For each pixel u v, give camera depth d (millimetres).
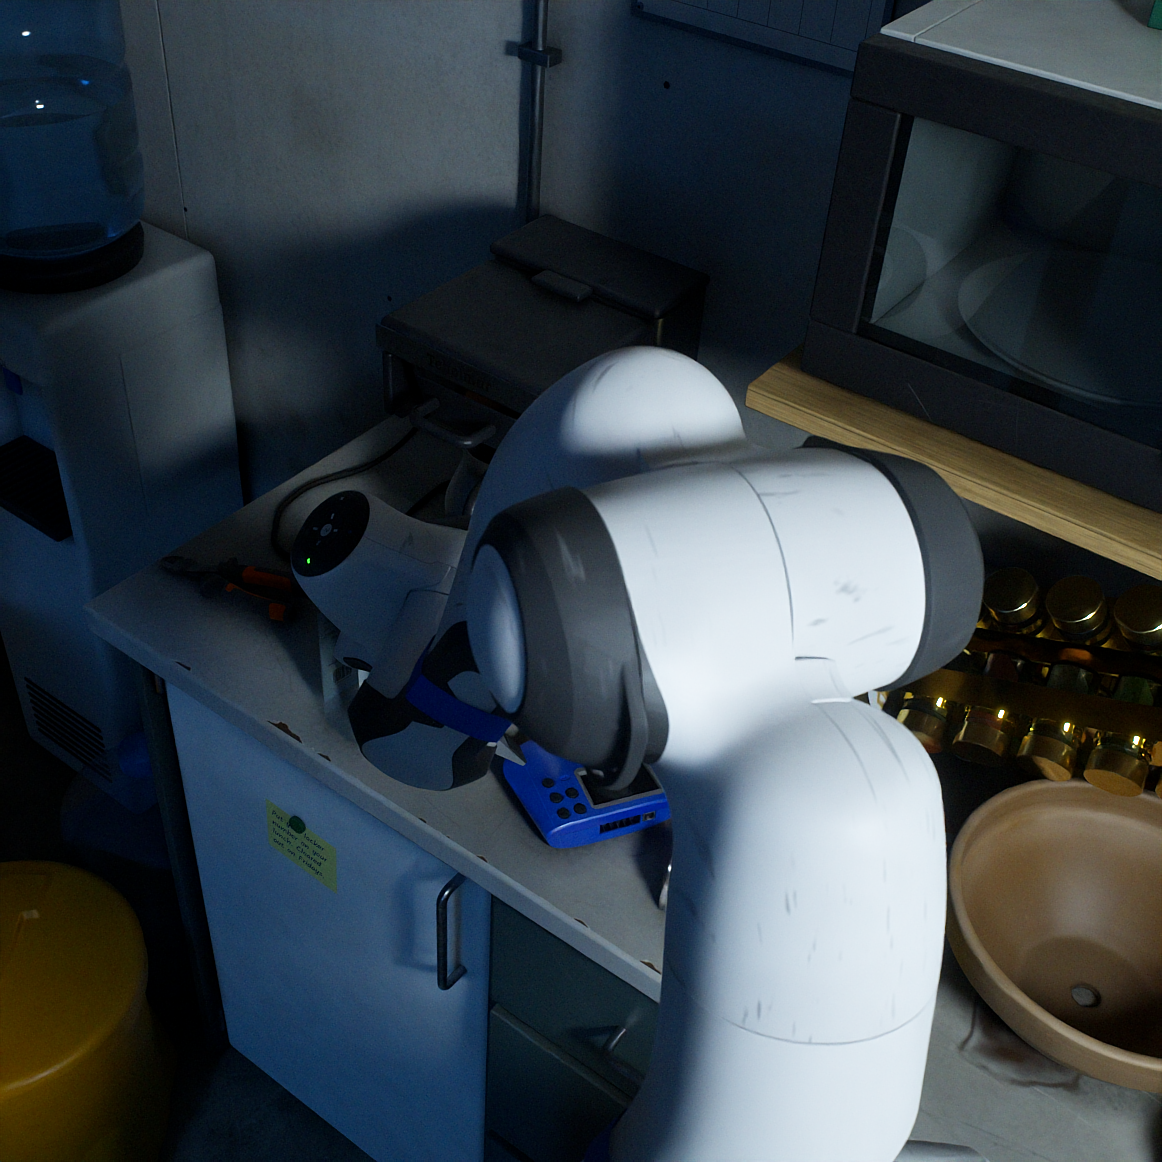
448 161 1721
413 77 1688
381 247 1870
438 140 1714
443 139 1708
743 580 530
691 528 534
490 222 1729
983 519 1510
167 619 1507
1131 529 978
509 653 530
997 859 1214
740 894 510
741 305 1562
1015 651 1288
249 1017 1982
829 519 550
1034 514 1001
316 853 1592
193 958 1958
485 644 542
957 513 574
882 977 512
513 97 1611
